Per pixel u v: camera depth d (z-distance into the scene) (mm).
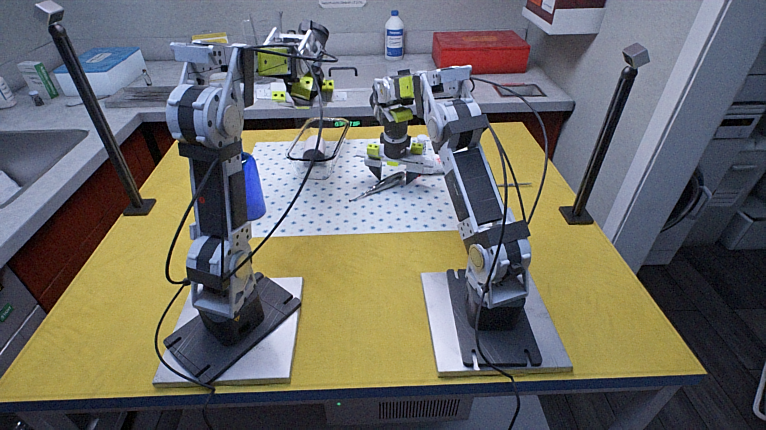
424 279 805
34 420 700
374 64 1800
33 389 655
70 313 775
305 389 646
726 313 1821
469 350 667
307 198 1055
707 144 1050
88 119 1416
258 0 1796
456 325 707
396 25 1765
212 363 657
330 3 1808
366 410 1192
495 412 1267
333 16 1842
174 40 1875
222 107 530
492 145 1261
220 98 533
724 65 923
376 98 931
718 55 909
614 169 1255
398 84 796
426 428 1233
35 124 1392
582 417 1473
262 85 1642
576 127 1476
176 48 515
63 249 1137
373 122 1538
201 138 527
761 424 1443
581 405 1508
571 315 750
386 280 826
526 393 696
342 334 726
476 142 691
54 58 1854
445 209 1008
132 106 1491
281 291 775
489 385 656
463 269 811
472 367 654
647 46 1094
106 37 1878
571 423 1458
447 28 1884
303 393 653
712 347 1688
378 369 671
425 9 1832
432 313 740
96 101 861
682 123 1012
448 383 650
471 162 679
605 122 826
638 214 1192
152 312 773
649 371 660
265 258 884
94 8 1802
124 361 692
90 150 1239
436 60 1759
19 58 1667
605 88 1291
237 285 640
